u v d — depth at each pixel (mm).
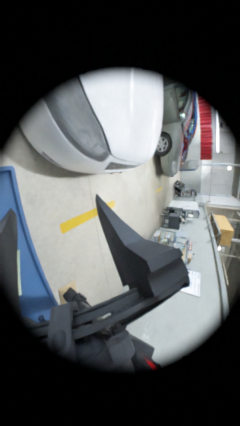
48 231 1093
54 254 1169
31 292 345
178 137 3008
